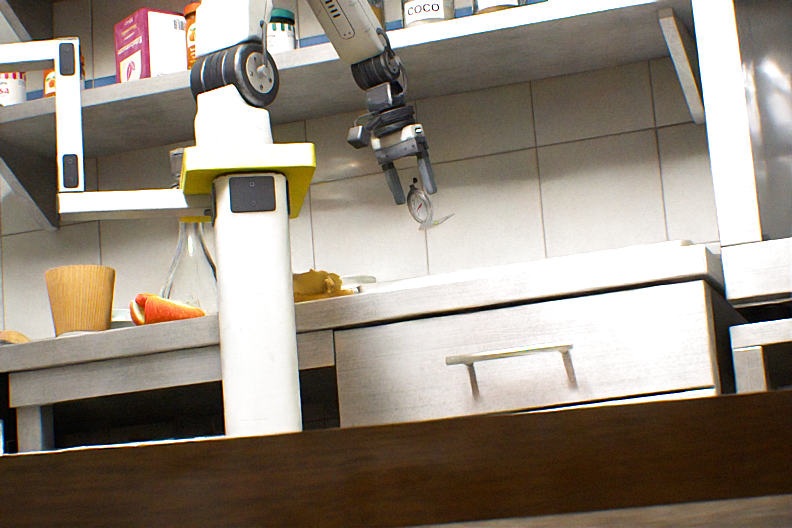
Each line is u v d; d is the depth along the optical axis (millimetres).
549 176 3224
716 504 674
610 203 3181
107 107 3222
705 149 3145
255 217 2378
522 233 3222
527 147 3246
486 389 2548
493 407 2540
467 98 3296
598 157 3202
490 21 2998
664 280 2491
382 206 3313
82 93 3216
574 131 3224
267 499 670
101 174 3504
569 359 2518
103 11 3564
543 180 3226
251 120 2533
